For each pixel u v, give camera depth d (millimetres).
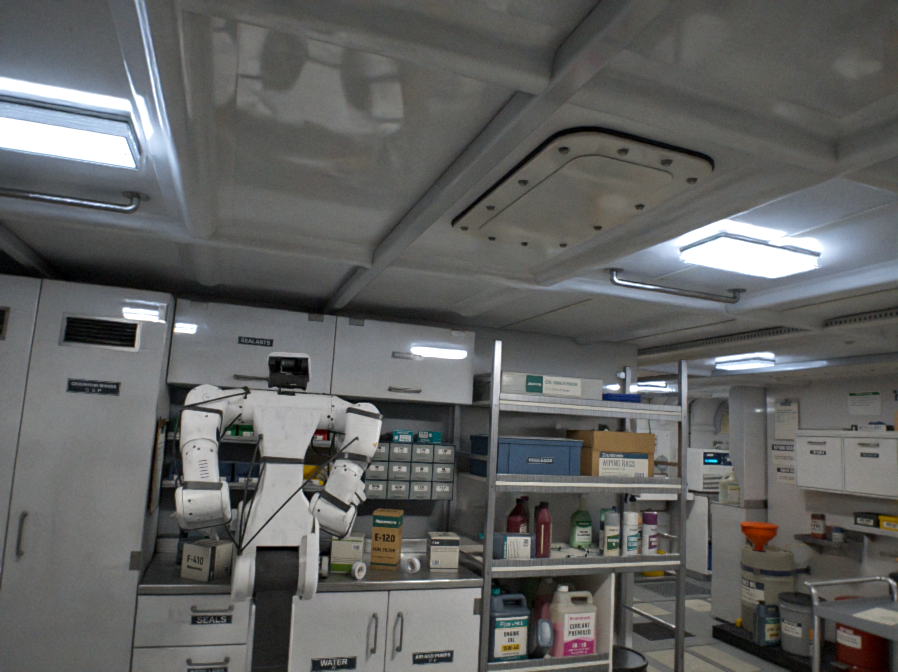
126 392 1995
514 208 1315
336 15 697
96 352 1979
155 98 952
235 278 2224
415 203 1377
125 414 1986
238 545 1606
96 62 864
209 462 1543
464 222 1438
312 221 1539
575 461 2610
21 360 1902
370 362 2469
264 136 1082
